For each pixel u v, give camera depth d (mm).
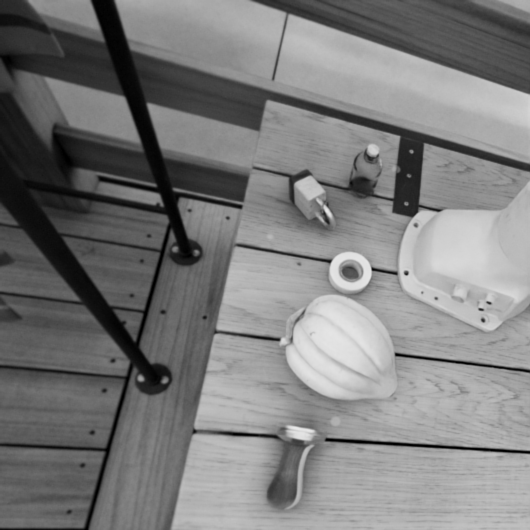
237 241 674
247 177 1057
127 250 1159
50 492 978
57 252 559
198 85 819
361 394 610
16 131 885
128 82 686
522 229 607
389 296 731
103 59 774
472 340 759
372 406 674
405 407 690
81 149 984
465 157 860
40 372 1030
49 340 1052
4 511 945
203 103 857
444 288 741
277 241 693
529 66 764
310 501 611
